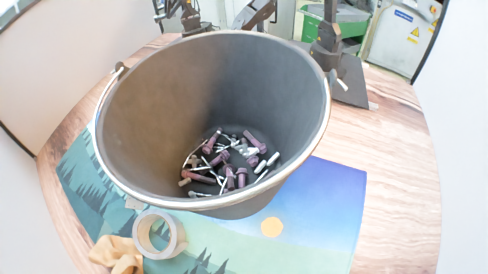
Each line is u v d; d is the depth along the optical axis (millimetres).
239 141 417
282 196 345
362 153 395
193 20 715
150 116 282
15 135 254
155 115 296
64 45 455
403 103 512
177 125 364
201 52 306
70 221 255
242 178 346
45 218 203
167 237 283
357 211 298
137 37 889
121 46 803
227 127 461
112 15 656
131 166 176
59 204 278
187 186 356
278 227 300
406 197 289
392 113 481
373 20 1528
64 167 373
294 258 253
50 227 197
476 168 139
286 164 117
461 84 243
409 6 1112
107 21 644
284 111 320
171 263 244
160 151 306
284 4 1508
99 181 358
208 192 349
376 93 552
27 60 271
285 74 275
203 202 96
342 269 219
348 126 458
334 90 526
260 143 403
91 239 241
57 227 224
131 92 230
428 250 169
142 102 259
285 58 257
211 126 448
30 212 148
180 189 326
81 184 342
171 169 332
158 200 96
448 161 267
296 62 237
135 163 196
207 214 176
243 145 377
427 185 290
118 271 166
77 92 612
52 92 459
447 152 282
